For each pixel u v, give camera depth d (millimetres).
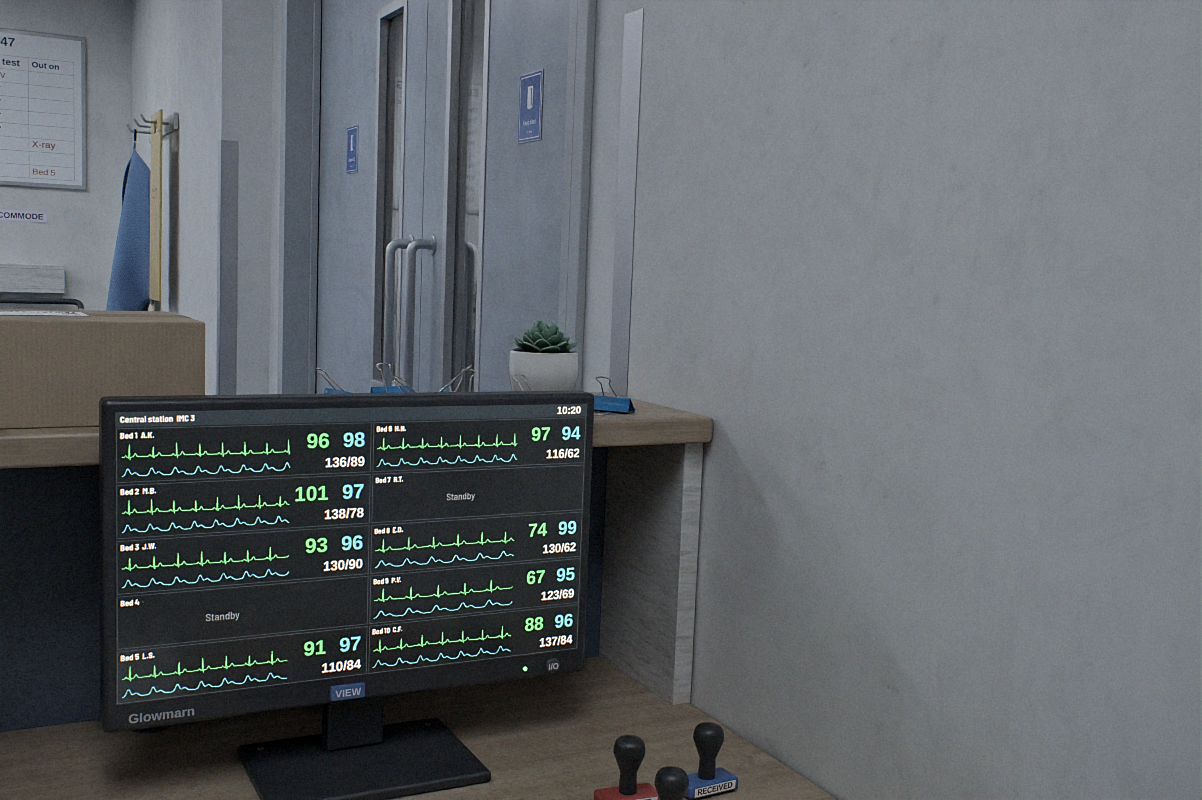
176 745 1272
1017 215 997
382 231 3058
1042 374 976
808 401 1251
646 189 1548
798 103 1260
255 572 1149
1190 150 854
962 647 1059
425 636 1237
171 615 1118
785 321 1285
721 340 1396
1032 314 984
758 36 1322
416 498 1215
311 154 3542
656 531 1478
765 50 1311
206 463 1117
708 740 1191
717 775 1215
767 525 1319
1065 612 958
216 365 3786
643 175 1554
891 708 1143
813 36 1236
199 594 1128
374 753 1244
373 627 1210
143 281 4917
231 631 1145
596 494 1591
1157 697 884
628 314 1592
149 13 5112
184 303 4354
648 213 1544
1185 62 857
